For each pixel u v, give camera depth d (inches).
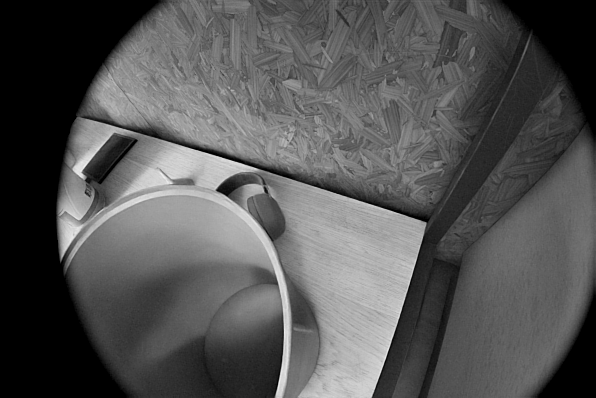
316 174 20.04
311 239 17.82
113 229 8.01
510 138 8.27
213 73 14.61
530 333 7.99
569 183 8.40
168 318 11.97
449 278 23.01
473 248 18.26
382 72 10.39
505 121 7.83
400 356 14.21
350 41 9.73
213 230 9.87
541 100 8.20
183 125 22.31
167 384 10.35
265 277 15.01
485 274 14.34
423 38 8.44
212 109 18.13
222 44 12.33
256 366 13.88
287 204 19.52
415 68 9.60
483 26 7.14
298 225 18.49
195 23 11.59
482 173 10.25
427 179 15.06
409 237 17.18
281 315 15.26
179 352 12.37
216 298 15.13
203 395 11.87
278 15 9.82
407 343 14.53
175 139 25.93
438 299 22.19
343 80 11.57
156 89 18.69
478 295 14.26
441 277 23.14
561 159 9.40
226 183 19.69
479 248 16.95
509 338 9.27
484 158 9.55
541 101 8.23
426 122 11.64
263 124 17.23
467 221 16.87
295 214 18.99
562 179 9.00
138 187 22.24
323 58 10.94
